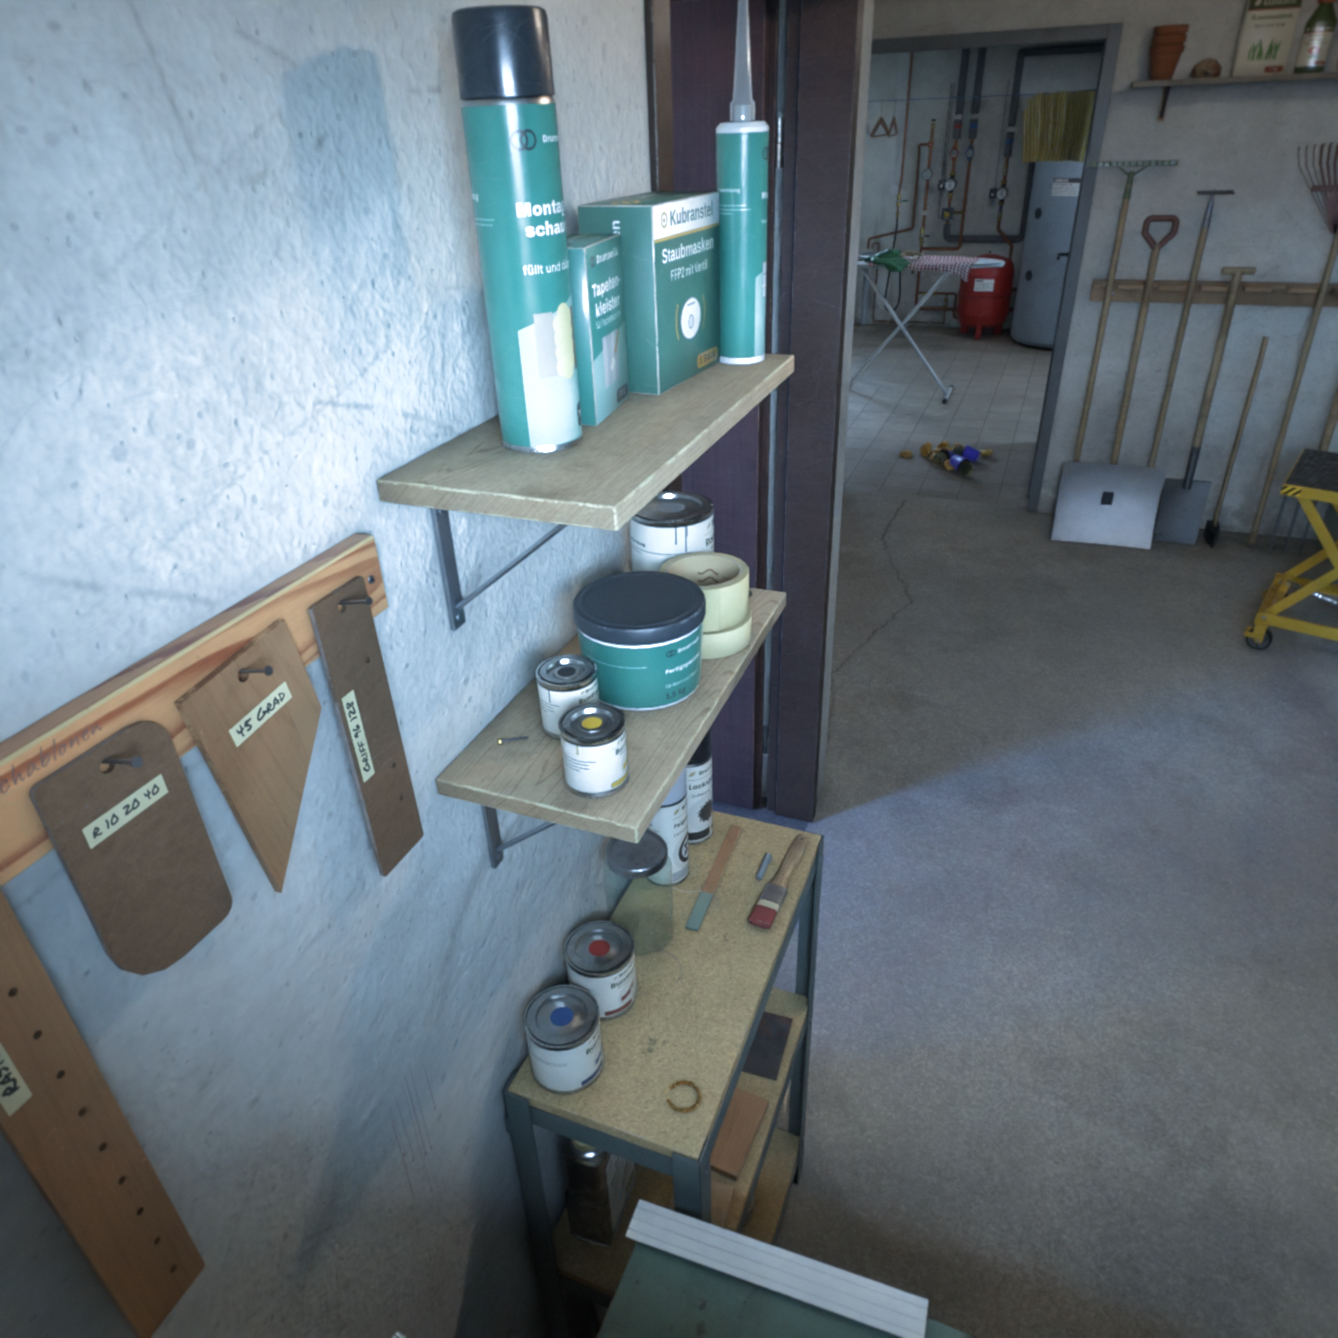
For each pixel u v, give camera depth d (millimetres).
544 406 724
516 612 937
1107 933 2339
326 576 647
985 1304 1633
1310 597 3814
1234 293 3865
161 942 553
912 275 8480
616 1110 1038
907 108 7828
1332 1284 1638
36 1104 492
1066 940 2325
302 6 572
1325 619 3654
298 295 606
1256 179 3751
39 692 486
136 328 504
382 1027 834
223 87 530
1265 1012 2122
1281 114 3628
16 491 459
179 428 539
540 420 728
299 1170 756
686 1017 1140
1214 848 2584
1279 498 4267
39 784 471
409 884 837
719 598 979
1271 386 4070
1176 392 4218
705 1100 1044
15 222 438
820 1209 1784
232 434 575
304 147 591
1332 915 2361
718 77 1883
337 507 672
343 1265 838
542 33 617
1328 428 3924
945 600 3918
